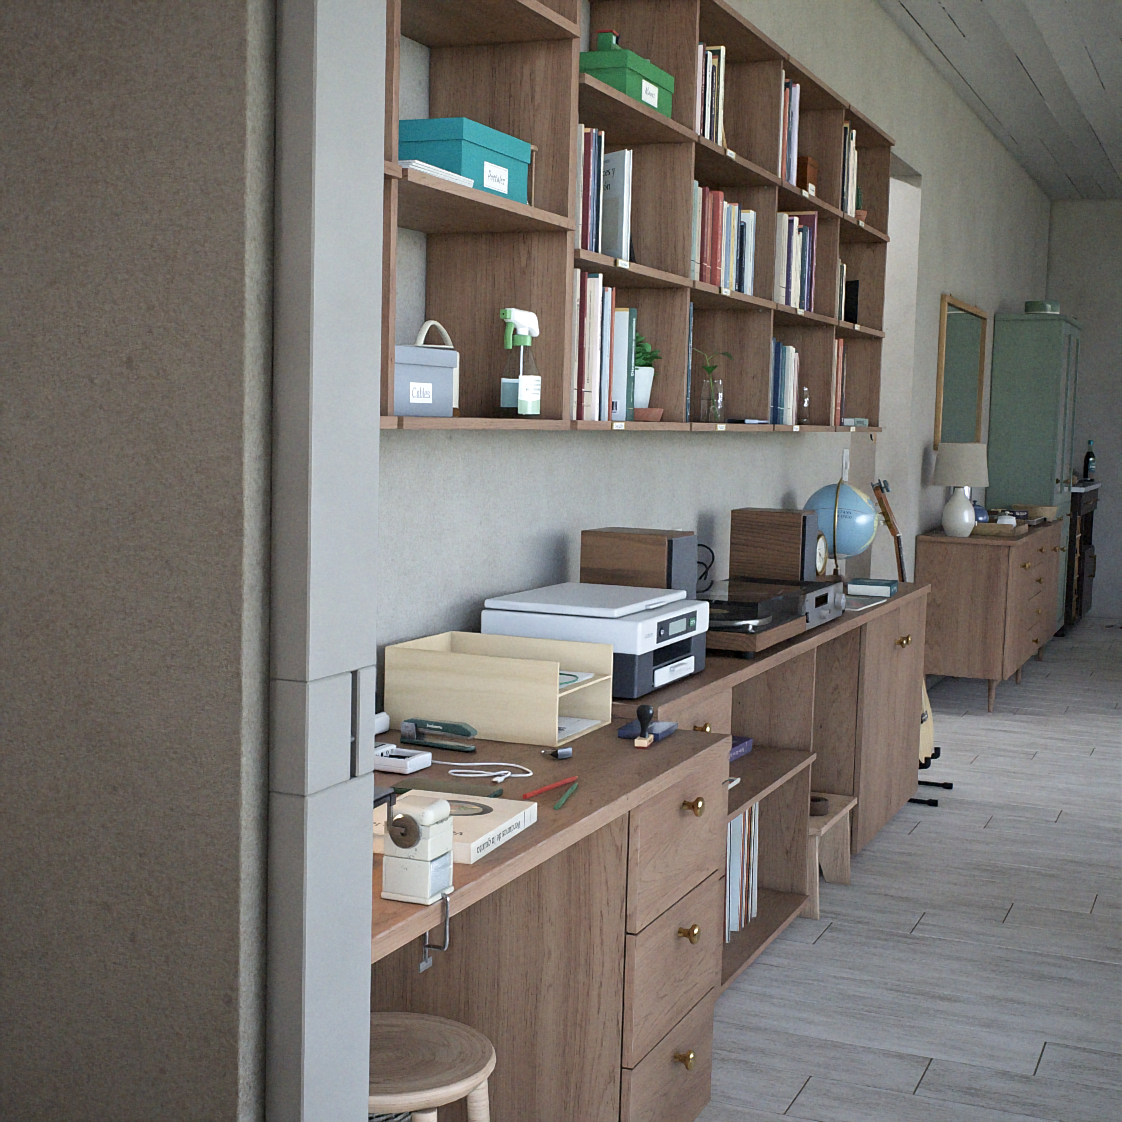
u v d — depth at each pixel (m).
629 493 4.079
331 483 1.428
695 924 2.749
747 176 4.068
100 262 1.414
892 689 5.064
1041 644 8.696
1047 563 8.720
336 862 1.477
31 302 1.446
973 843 5.177
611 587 3.444
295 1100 1.451
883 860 4.946
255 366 1.380
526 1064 2.646
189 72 1.364
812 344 4.897
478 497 3.286
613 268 3.202
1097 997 3.801
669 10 3.584
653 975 2.644
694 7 3.562
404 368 2.434
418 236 2.987
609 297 3.210
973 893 4.621
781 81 4.195
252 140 1.356
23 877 1.500
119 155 1.398
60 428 1.444
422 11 2.707
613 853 2.558
